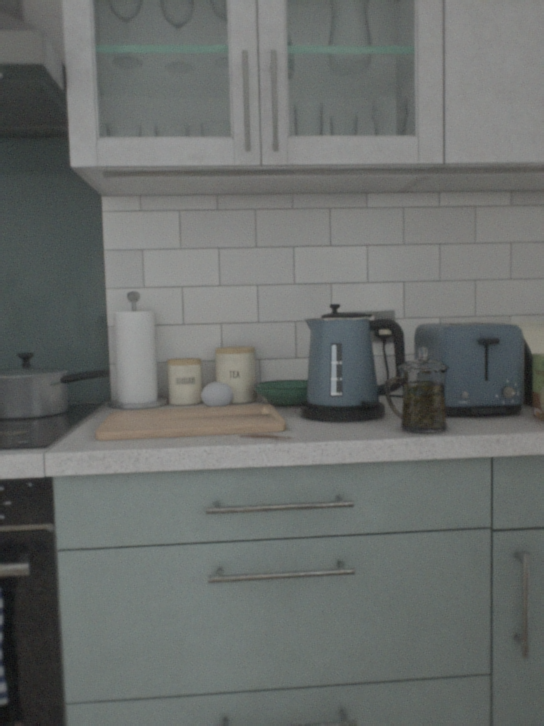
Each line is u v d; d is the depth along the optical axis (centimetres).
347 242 166.7
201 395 147.0
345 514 113.5
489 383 126.9
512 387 127.1
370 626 115.6
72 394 164.7
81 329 163.5
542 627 118.2
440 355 128.9
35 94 129.5
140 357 152.0
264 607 113.8
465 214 168.4
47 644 111.6
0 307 161.5
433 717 118.0
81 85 127.8
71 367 164.1
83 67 127.6
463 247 169.1
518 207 169.4
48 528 109.9
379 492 113.7
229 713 114.9
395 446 109.3
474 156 135.1
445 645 117.0
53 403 141.1
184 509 111.2
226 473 111.3
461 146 134.7
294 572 109.5
